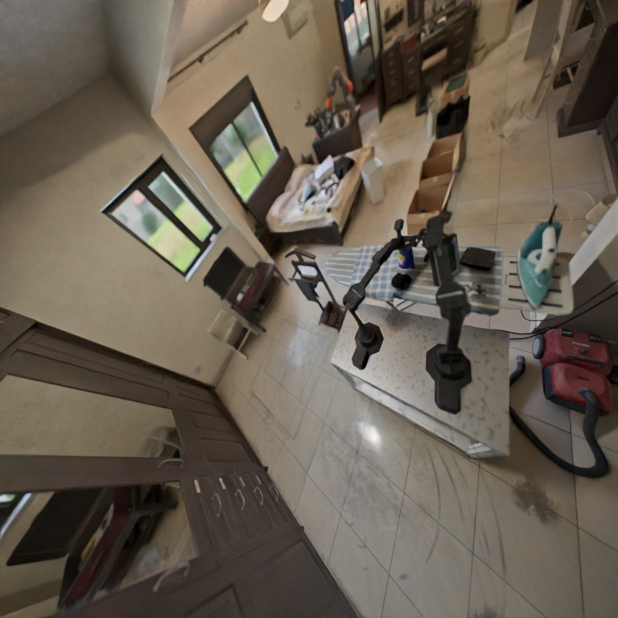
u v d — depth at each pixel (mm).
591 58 1617
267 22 3631
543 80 2476
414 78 4091
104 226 1828
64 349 1559
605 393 946
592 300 986
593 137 1778
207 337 2778
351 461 1535
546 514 971
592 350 1026
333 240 3056
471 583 988
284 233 3744
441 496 1190
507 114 2521
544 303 741
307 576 1102
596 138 1759
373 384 1076
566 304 708
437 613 997
